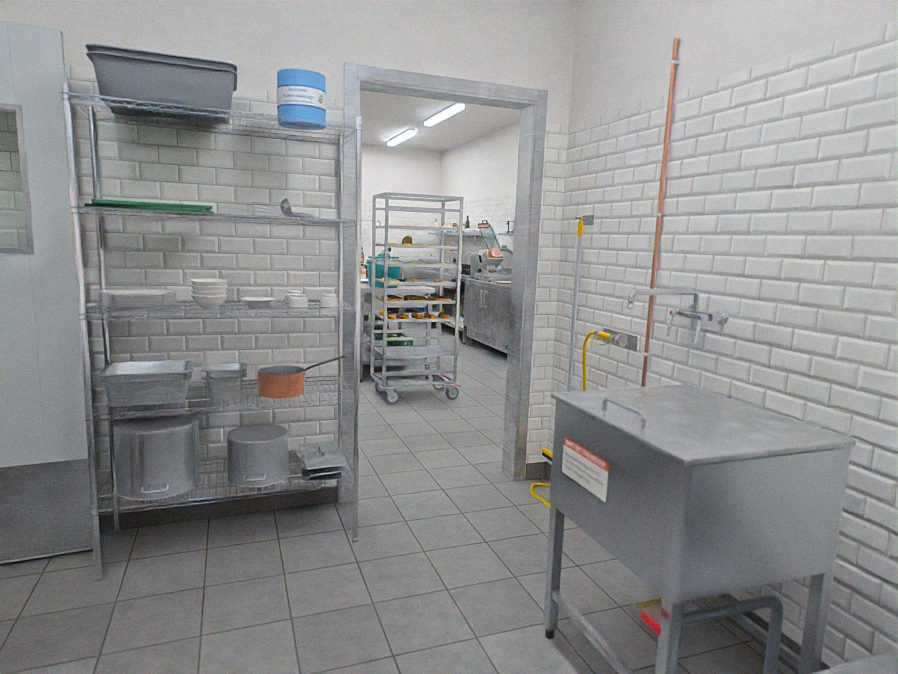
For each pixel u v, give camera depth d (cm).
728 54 218.1
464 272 795.3
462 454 384.3
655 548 151.7
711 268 227.5
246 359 281.8
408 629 211.5
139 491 238.1
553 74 311.7
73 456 246.2
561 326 330.8
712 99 225.4
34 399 237.5
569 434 188.8
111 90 213.8
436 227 481.6
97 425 264.6
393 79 283.2
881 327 169.6
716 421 171.8
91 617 213.2
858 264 175.2
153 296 232.0
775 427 168.1
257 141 267.8
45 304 233.7
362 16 274.5
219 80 224.1
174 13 249.1
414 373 496.0
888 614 170.3
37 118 223.3
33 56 220.0
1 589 228.2
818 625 169.2
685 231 239.9
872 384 172.3
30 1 232.4
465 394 533.8
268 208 274.1
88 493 250.6
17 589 228.4
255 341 281.8
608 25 284.8
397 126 827.9
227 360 278.9
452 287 828.0
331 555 258.1
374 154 1003.5
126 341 263.0
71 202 210.1
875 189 170.3
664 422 168.9
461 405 497.9
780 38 198.0
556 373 337.1
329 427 301.3
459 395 529.6
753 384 210.7
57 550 249.6
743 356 214.4
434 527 286.1
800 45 191.3
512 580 244.0
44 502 244.8
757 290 208.1
